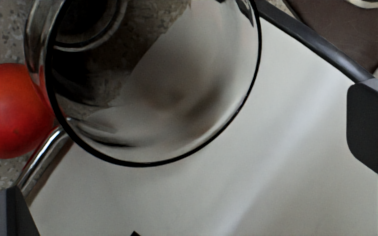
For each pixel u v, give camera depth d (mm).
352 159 273
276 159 255
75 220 237
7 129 201
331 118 268
